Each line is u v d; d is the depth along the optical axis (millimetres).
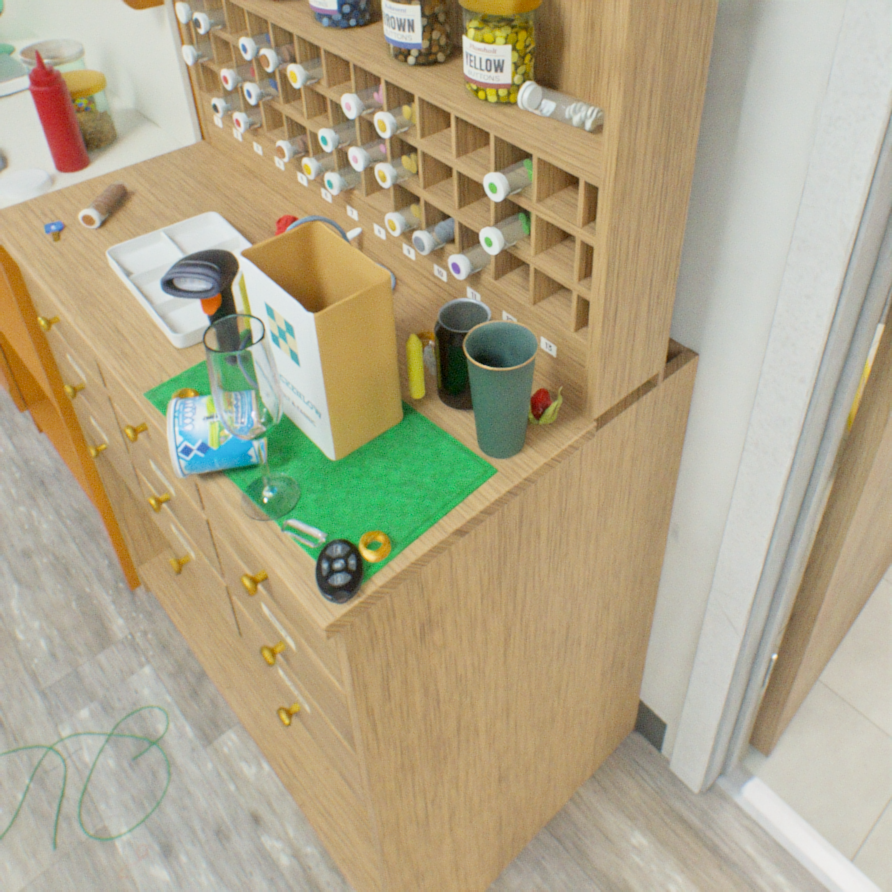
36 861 1430
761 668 1349
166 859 1434
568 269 915
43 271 1182
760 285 981
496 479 895
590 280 900
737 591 1211
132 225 1278
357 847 1374
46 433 2071
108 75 1708
